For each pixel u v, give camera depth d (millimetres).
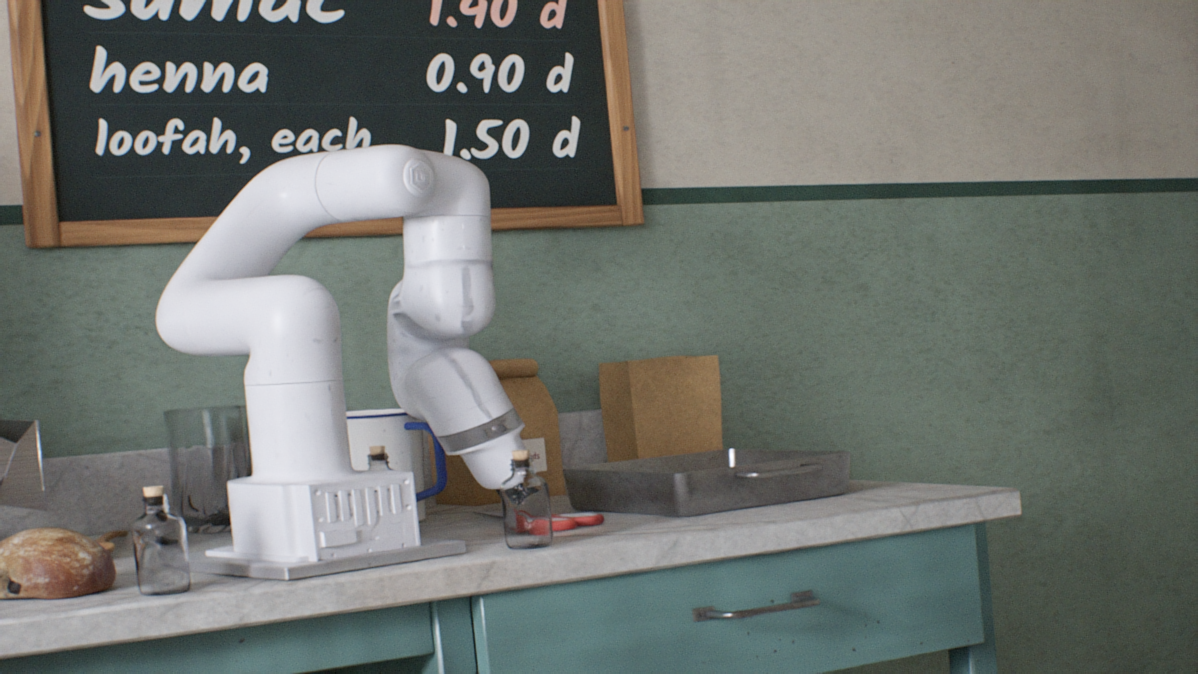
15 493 1670
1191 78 2994
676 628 1799
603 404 2322
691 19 2513
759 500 1976
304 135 2217
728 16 2544
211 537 1992
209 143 2158
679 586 1803
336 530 1658
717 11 2535
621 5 2431
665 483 1932
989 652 2021
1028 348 2794
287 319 1691
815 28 2617
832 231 2619
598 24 2424
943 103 2728
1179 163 2971
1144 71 2940
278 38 2204
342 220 1866
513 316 2364
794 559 1871
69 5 2079
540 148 2376
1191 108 2991
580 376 2409
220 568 1672
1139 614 2894
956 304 2727
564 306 2401
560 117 2392
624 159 2426
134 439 2116
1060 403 2823
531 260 2380
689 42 2510
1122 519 2881
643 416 2269
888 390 2658
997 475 2755
